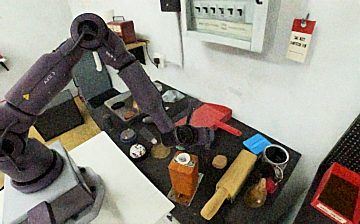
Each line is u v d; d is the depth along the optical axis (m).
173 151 0.694
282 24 0.478
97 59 1.796
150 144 0.732
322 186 0.454
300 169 0.673
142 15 1.004
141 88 0.350
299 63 0.497
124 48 0.326
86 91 1.961
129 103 0.992
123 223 0.449
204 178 0.586
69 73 0.308
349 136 0.448
